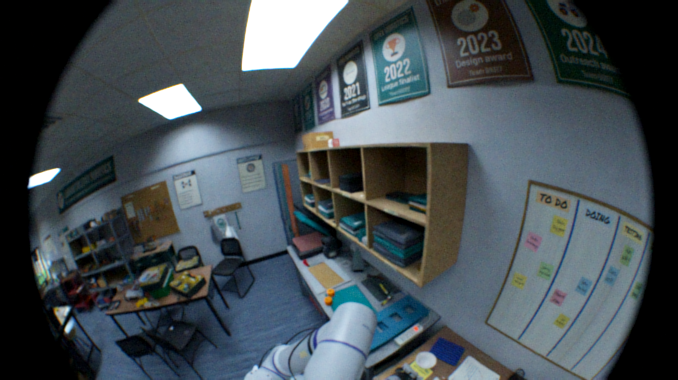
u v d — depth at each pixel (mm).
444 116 837
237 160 2919
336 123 1832
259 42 1032
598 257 233
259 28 843
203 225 2875
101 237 1669
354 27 1024
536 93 382
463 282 956
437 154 663
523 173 558
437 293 1163
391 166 1138
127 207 1987
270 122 3014
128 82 617
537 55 286
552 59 230
